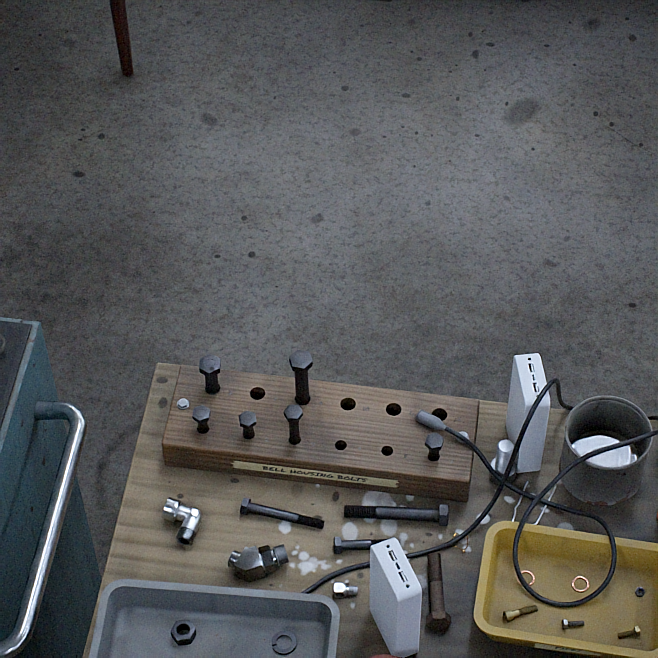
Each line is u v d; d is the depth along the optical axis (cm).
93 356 333.7
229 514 214.7
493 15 384.2
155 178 358.7
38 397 220.2
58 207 354.6
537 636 200.0
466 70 375.0
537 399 205.2
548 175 358.0
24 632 200.0
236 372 220.5
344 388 219.0
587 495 213.9
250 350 334.1
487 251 347.0
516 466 216.2
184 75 375.0
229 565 209.1
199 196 355.9
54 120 368.1
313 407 217.4
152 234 350.4
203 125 366.8
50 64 377.3
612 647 199.1
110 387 329.6
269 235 349.9
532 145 362.7
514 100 369.9
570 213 352.3
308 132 365.4
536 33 381.0
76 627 254.9
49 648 240.3
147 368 332.0
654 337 334.8
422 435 214.9
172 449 215.3
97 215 353.3
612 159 360.3
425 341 334.8
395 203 354.3
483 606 202.3
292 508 215.1
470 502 215.3
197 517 212.3
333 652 199.2
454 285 342.4
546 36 380.4
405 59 377.0
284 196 355.6
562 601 207.1
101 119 368.1
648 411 325.3
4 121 368.1
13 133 366.1
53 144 364.3
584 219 351.4
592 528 213.0
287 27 382.8
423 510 212.5
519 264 345.1
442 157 361.1
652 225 350.3
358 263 345.7
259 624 205.8
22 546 220.6
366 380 329.9
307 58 377.5
